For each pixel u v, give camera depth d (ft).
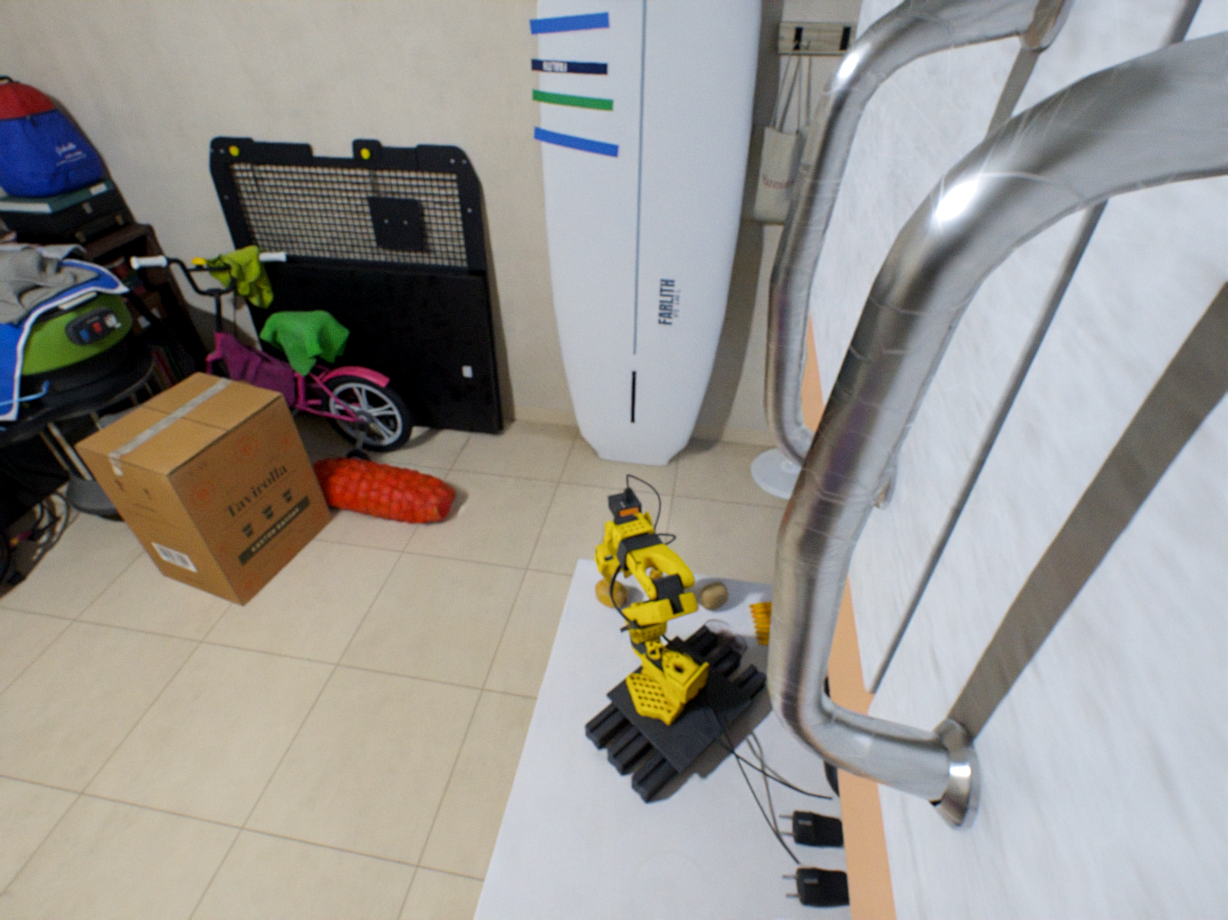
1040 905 0.322
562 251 7.412
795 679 0.369
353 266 8.484
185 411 6.678
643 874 2.481
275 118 7.657
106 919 4.817
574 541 7.864
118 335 7.032
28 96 7.448
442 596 7.209
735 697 2.932
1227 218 0.250
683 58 6.089
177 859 5.136
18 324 6.194
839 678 0.906
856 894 0.723
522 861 2.518
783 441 0.646
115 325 6.911
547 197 7.128
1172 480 0.264
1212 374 0.249
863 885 0.702
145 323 9.020
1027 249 0.413
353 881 5.012
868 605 0.686
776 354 0.588
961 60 0.577
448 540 7.886
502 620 6.950
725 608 3.473
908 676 0.544
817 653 0.352
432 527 8.063
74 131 7.957
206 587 7.153
